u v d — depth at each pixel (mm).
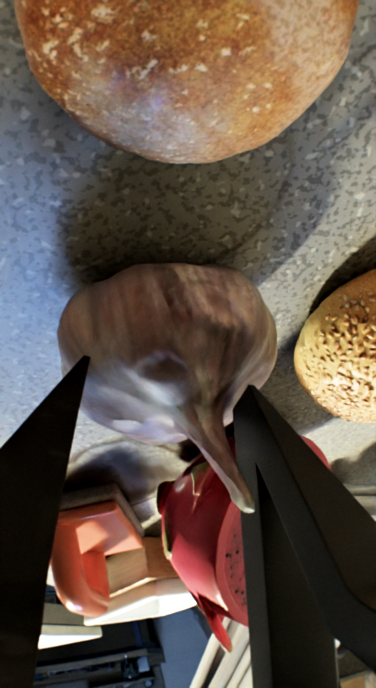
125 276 116
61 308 142
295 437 112
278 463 106
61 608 660
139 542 317
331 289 165
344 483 382
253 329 119
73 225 118
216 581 190
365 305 149
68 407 96
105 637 4012
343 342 152
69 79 75
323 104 105
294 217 134
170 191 117
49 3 64
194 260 139
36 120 93
